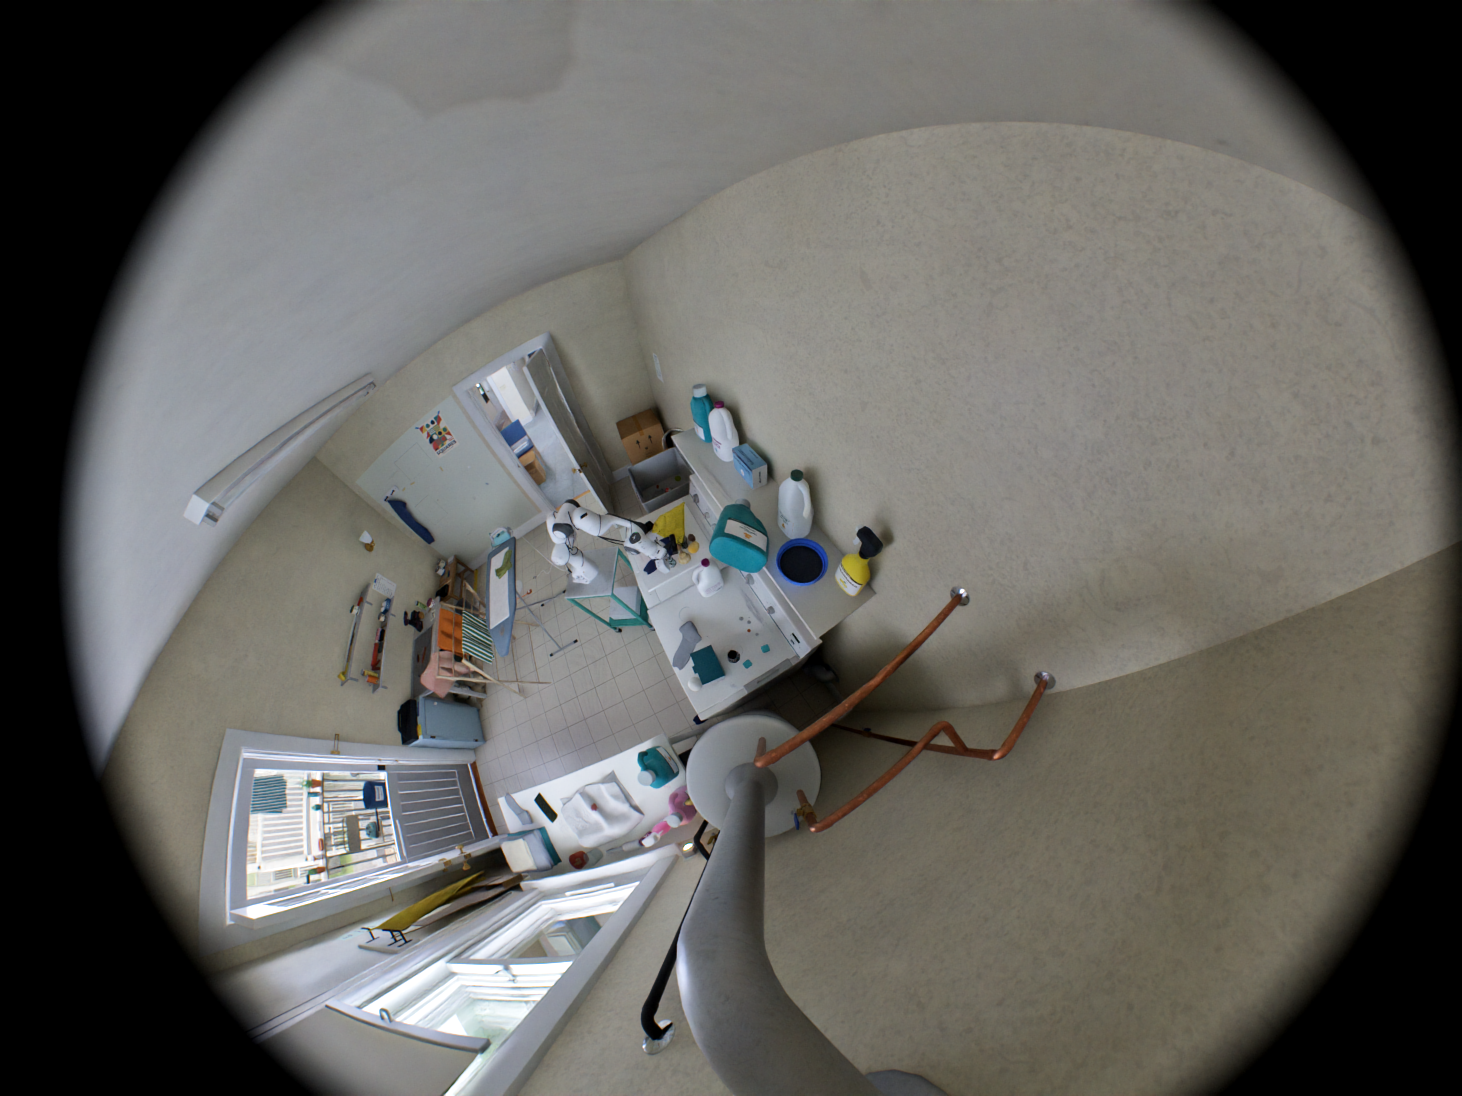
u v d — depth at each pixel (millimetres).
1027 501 321
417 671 1093
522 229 223
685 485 2070
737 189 332
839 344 499
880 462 603
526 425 4720
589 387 2224
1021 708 408
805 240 356
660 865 561
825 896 247
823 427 717
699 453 1274
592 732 1734
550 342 1595
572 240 473
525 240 289
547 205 179
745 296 634
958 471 428
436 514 1731
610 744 1699
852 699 437
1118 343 91
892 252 260
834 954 112
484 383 4647
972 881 132
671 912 290
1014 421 283
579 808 803
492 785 1206
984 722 494
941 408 392
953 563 536
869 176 164
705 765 636
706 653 1212
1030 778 224
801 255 395
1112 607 210
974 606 519
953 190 112
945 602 605
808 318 517
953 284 228
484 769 1272
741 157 190
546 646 2110
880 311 366
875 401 516
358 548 775
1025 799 196
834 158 161
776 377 767
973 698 609
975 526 444
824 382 613
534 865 474
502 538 1727
